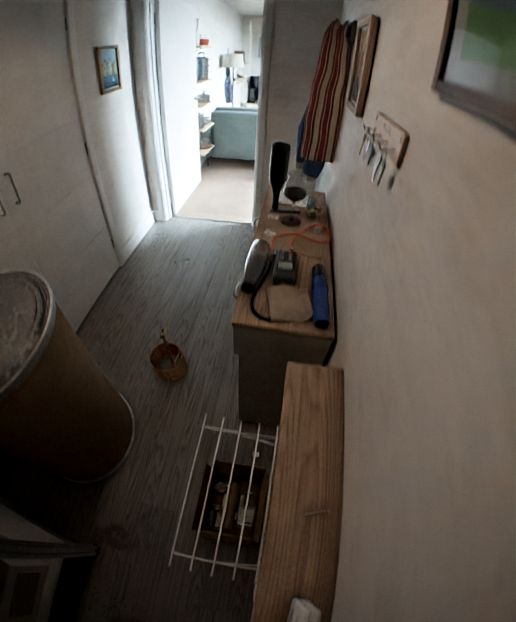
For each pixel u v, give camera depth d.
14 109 0.881
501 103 0.168
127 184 2.084
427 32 0.307
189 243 2.465
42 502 1.013
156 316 1.893
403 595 0.197
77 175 1.487
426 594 0.165
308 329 0.822
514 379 0.172
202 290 2.080
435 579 0.167
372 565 0.293
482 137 0.226
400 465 0.324
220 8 2.863
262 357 0.950
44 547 0.581
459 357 0.256
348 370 0.670
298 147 1.687
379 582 0.256
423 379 0.323
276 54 1.545
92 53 1.217
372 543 0.320
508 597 0.079
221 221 2.725
